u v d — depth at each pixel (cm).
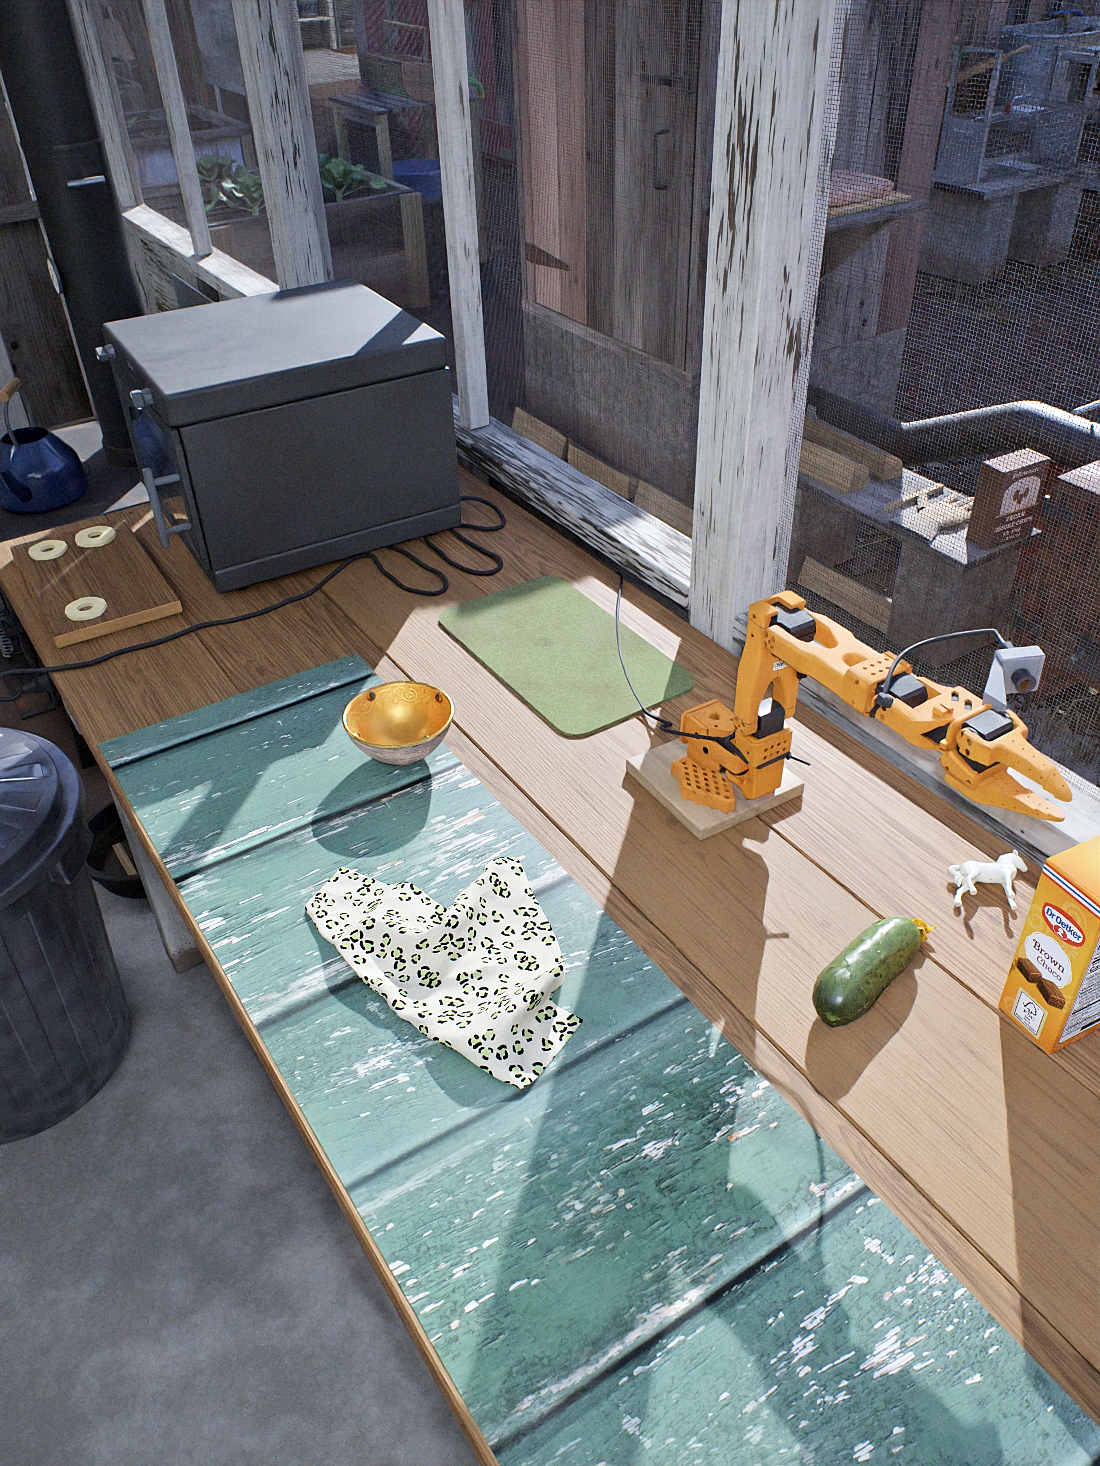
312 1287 170.7
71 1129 193.2
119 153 323.7
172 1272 173.1
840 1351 78.7
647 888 114.2
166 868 118.4
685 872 115.8
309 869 117.6
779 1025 100.6
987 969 104.9
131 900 235.5
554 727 135.5
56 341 344.6
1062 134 550.1
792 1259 83.9
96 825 243.3
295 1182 184.3
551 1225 86.5
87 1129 193.1
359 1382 159.9
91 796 261.5
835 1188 88.2
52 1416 157.5
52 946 176.1
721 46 114.4
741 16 110.9
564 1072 97.2
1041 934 93.6
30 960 173.1
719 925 110.0
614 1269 83.6
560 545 171.1
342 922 111.0
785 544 143.0
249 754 133.0
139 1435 155.3
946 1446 73.9
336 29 1271.2
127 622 155.1
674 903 112.5
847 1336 79.4
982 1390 76.5
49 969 177.3
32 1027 178.9
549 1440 74.8
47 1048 183.3
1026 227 561.5
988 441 311.3
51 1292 171.2
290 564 162.7
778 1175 89.2
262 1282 171.5
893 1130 92.1
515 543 171.9
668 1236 85.5
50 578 163.2
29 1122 189.7
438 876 116.3
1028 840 117.6
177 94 266.8
